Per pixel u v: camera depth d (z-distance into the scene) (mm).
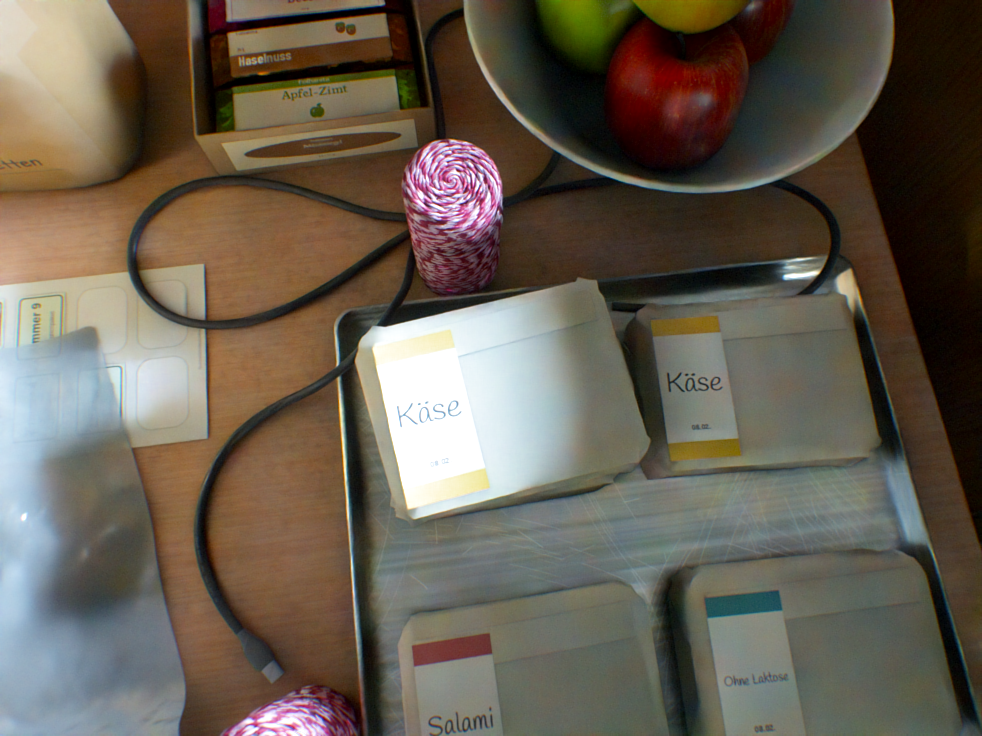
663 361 393
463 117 488
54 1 368
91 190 465
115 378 430
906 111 523
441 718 342
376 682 384
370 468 418
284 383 434
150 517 411
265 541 409
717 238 468
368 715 370
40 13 359
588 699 347
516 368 345
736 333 399
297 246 459
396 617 397
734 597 361
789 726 345
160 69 491
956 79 471
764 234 470
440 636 352
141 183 468
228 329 442
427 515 329
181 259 454
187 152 475
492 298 436
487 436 336
